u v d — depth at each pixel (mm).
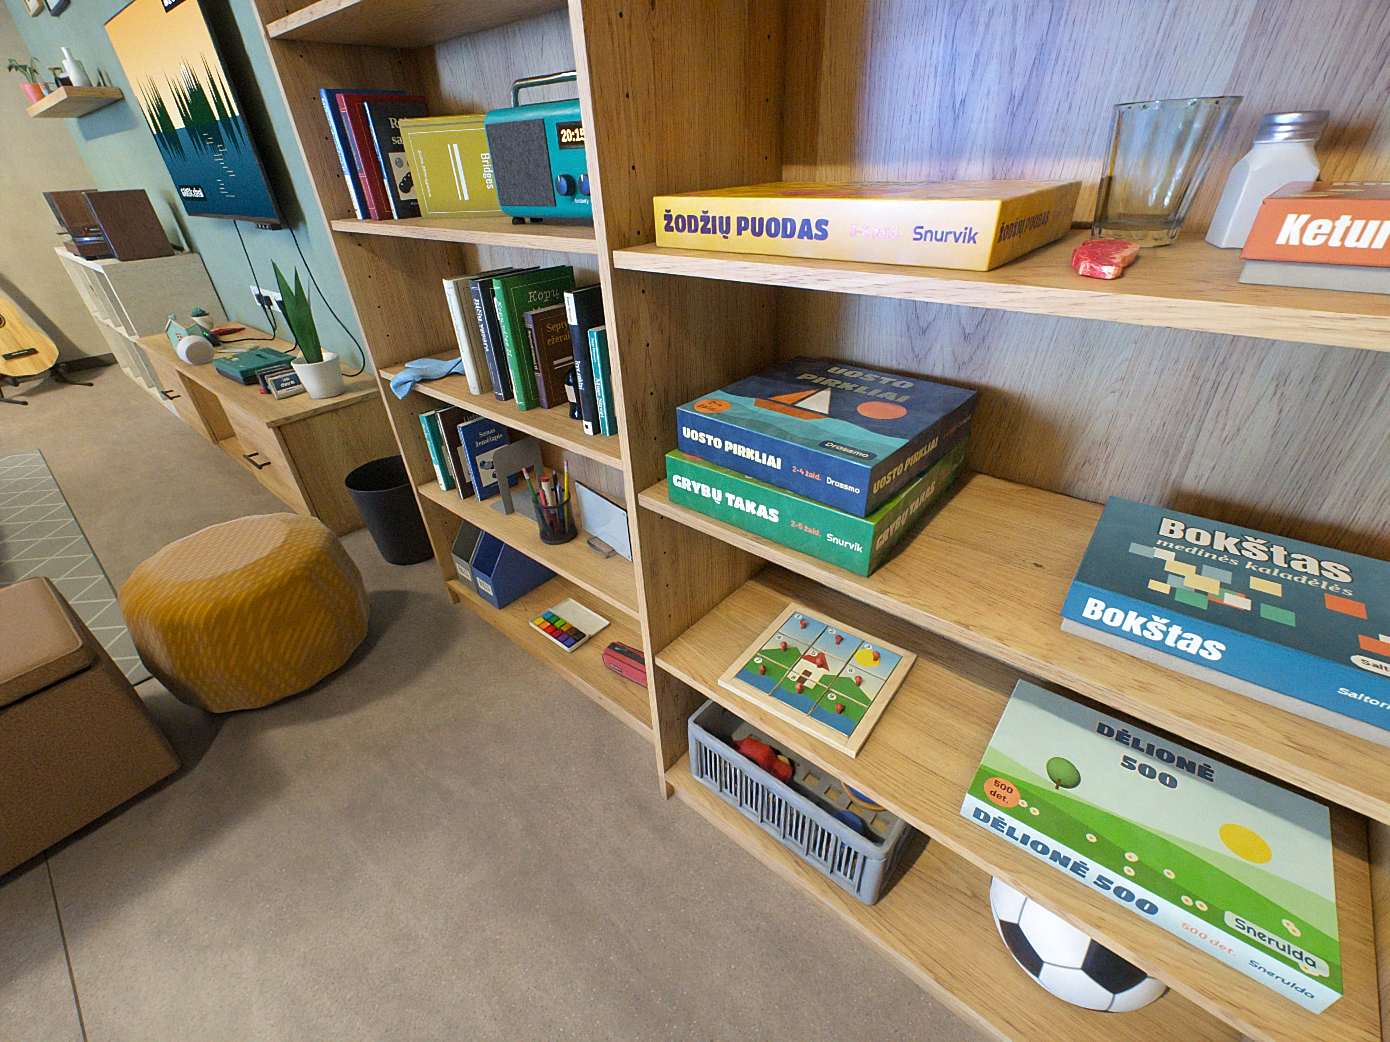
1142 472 712
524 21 1026
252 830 1191
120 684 1159
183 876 1118
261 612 1318
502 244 886
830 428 671
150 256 2903
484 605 1622
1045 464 780
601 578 1185
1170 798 700
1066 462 763
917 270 486
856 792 1065
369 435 2085
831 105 763
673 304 766
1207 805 691
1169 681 510
